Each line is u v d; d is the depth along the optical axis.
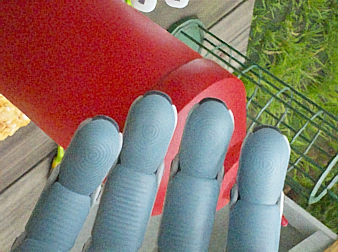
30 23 0.281
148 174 0.170
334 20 3.272
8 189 0.534
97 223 0.170
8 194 0.536
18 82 0.287
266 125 0.173
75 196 0.155
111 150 0.149
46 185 0.159
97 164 0.150
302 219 1.825
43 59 0.275
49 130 0.289
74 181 0.153
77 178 0.152
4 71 0.291
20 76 0.284
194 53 0.280
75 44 0.271
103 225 0.168
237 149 0.266
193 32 0.607
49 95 0.276
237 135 0.270
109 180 0.171
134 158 0.166
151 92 0.166
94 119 0.152
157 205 0.272
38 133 0.516
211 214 0.178
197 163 0.173
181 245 0.175
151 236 1.899
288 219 1.846
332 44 3.398
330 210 4.999
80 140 0.148
